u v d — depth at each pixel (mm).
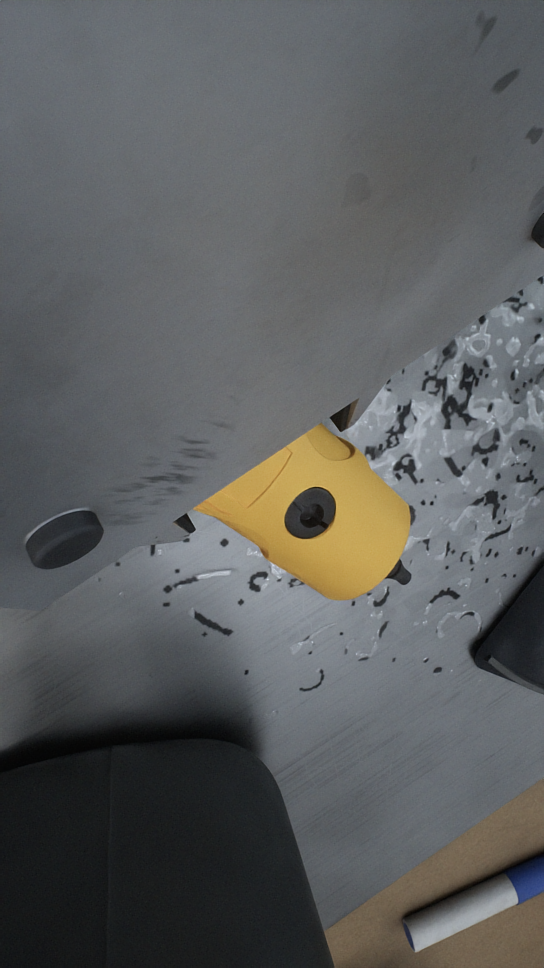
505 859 348
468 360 167
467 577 205
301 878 154
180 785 159
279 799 177
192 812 152
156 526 53
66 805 147
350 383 53
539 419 186
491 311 163
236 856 144
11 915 123
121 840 140
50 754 175
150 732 185
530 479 195
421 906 336
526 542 209
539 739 268
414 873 318
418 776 247
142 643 169
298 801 226
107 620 162
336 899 265
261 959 124
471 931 373
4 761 170
